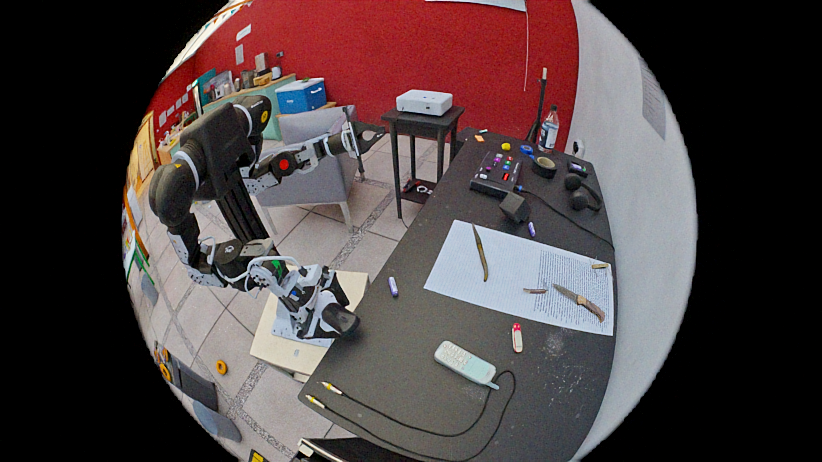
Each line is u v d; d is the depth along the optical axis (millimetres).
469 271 647
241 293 1445
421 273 650
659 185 414
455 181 932
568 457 204
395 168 1614
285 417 886
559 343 477
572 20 1120
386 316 566
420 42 2077
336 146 592
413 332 536
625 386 283
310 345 779
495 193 848
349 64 2550
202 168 322
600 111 1057
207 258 381
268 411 889
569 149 1952
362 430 370
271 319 843
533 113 2109
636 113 542
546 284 558
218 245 413
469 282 623
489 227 758
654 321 303
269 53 2747
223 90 3209
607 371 379
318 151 611
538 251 680
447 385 443
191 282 1468
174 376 458
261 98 454
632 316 451
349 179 1634
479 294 596
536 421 347
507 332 518
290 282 425
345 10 1991
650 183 486
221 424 546
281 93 2596
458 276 638
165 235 1896
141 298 1131
